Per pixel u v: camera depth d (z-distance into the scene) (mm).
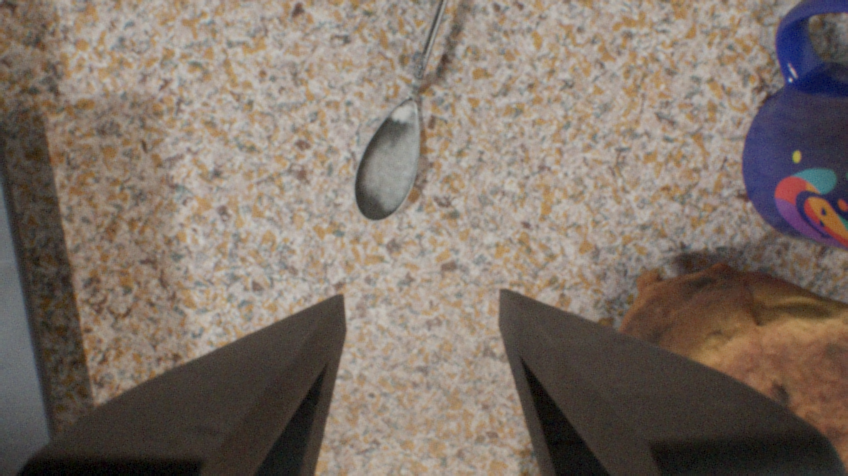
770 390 228
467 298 316
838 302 234
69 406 316
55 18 290
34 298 307
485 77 301
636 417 78
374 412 322
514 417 325
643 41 301
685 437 73
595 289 317
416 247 311
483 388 323
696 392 84
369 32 296
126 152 299
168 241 306
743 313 230
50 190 301
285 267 310
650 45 301
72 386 314
